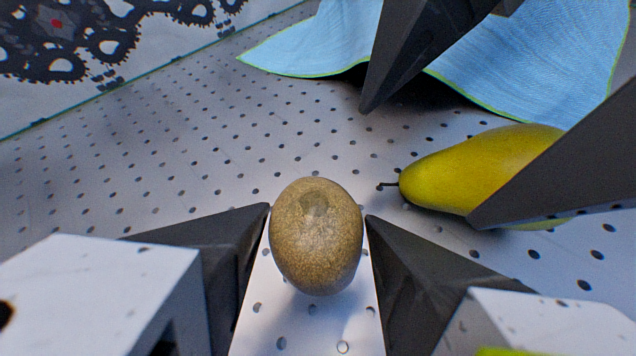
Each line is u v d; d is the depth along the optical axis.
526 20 0.185
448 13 0.078
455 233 0.156
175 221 0.189
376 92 0.090
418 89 0.254
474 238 0.153
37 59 0.272
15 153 0.272
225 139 0.242
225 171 0.215
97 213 0.203
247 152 0.227
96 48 0.301
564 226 0.151
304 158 0.213
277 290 0.148
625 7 0.208
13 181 0.242
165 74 0.347
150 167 0.230
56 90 0.297
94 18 0.285
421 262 0.057
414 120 0.226
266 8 0.420
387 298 0.065
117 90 0.335
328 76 0.291
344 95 0.264
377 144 0.213
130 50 0.325
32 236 0.197
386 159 0.201
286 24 0.408
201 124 0.263
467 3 0.078
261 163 0.216
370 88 0.092
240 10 0.392
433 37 0.082
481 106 0.227
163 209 0.197
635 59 0.242
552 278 0.134
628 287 0.128
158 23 0.329
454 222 0.161
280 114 0.257
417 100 0.243
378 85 0.089
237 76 0.318
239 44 0.381
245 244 0.063
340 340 0.129
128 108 0.302
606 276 0.132
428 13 0.075
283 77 0.303
